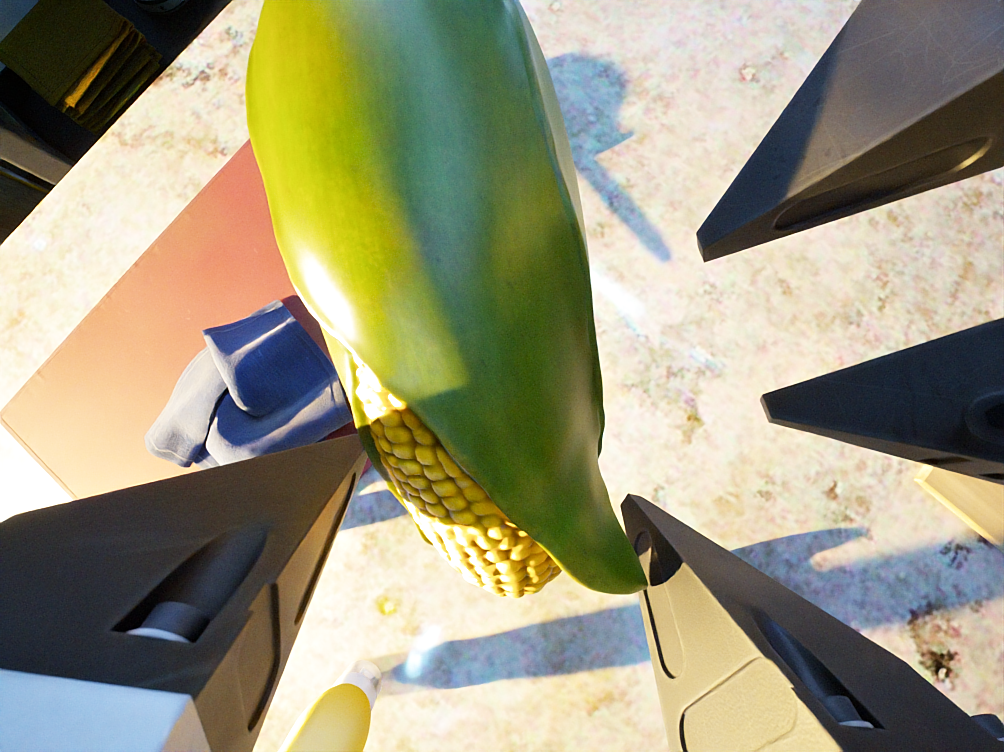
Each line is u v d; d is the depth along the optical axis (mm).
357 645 325
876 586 316
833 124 59
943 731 52
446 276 58
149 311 352
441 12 54
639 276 344
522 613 323
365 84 54
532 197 63
